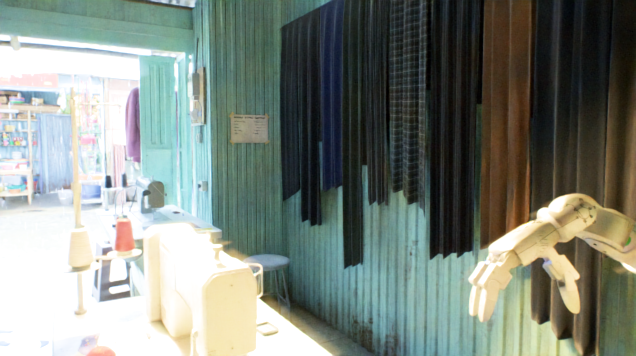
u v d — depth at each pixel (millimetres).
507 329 1826
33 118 10801
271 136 3429
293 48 3073
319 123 2927
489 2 1693
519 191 1615
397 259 2409
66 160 11573
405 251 2342
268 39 3380
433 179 1976
